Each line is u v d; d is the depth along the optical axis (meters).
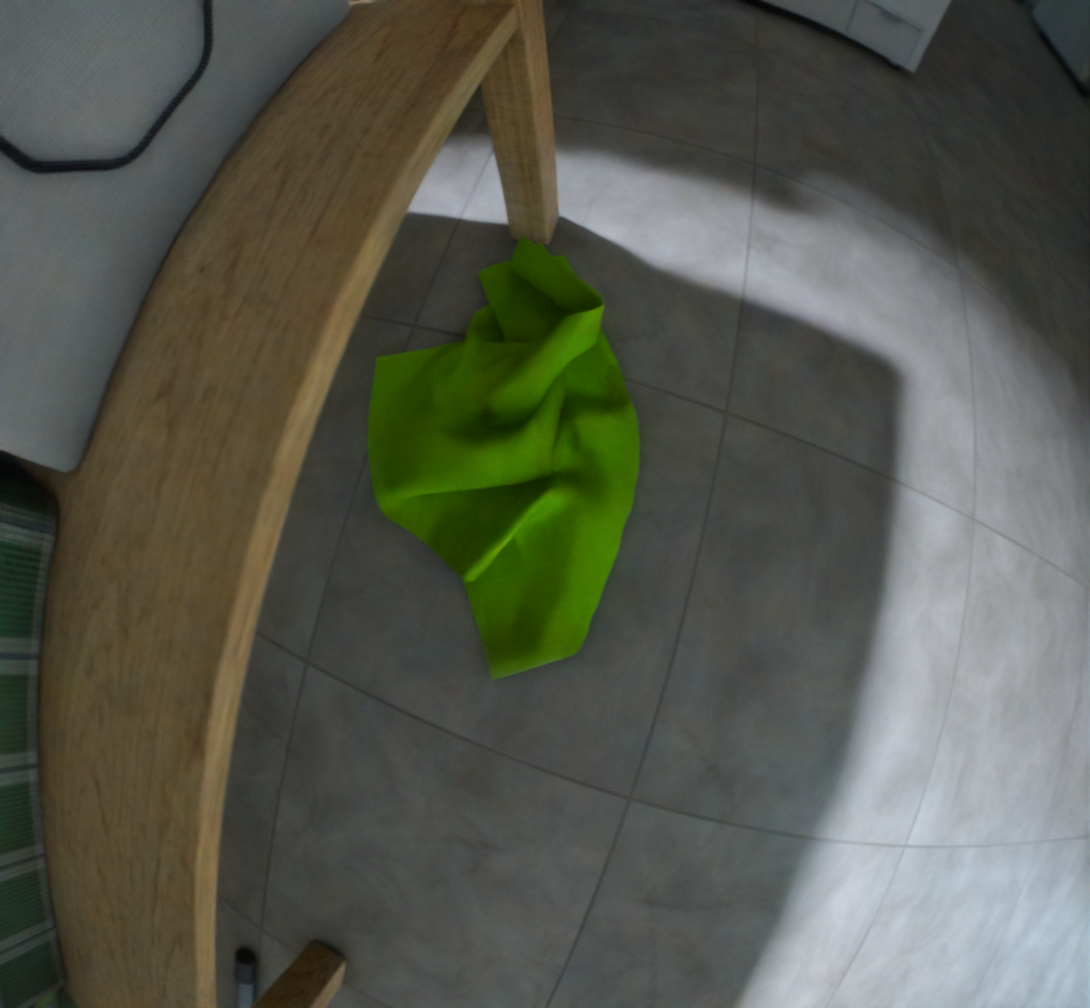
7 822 0.115
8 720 0.131
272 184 0.192
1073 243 0.376
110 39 0.087
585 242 0.444
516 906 0.343
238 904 0.361
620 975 0.318
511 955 0.333
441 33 0.203
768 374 0.400
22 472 0.173
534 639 0.370
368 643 0.398
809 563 0.368
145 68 0.116
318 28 0.209
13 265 0.098
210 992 0.133
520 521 0.362
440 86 0.191
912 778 0.316
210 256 0.188
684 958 0.315
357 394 0.441
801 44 0.491
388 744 0.380
